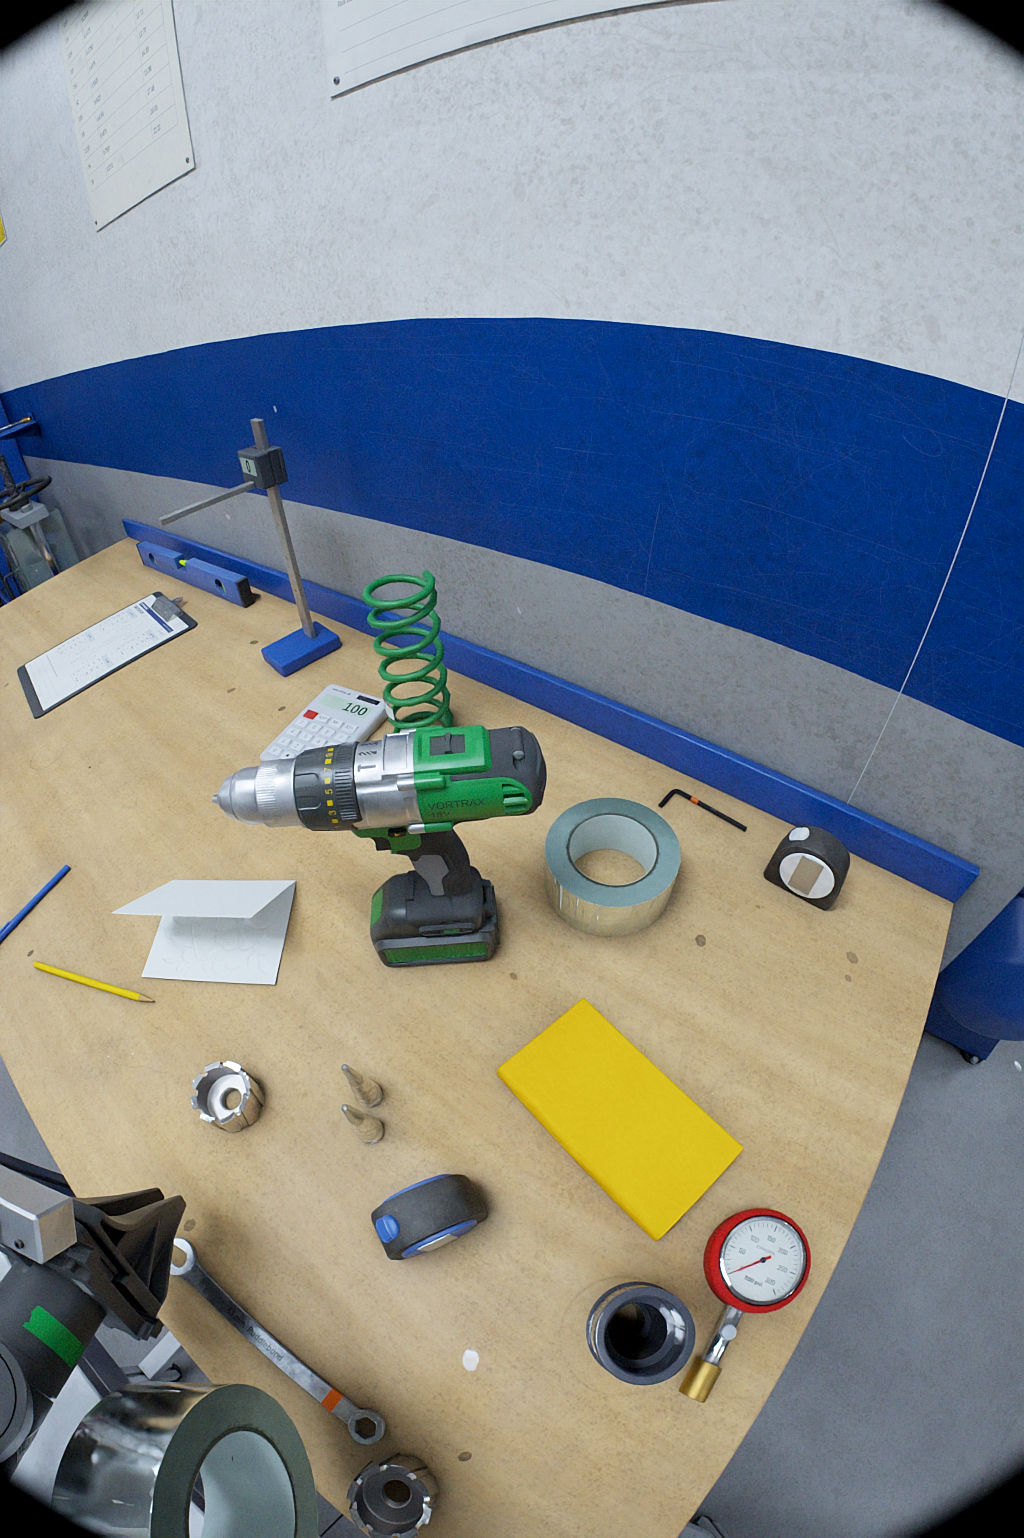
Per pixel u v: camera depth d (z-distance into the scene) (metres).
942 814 0.478
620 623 0.599
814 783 0.559
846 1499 0.547
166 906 0.476
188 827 0.621
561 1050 0.429
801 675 0.502
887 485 0.361
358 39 0.320
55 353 1.040
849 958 0.478
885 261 0.269
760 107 0.243
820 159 0.248
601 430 0.479
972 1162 0.976
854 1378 0.717
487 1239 0.343
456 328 0.491
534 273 0.415
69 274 0.813
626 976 0.486
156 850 0.598
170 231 0.604
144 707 0.785
